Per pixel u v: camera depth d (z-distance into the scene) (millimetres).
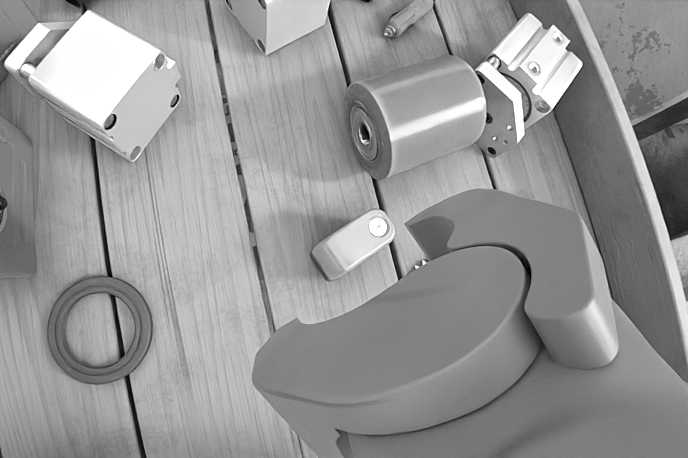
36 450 278
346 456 96
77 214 319
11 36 308
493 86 324
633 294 362
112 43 273
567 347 57
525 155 404
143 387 303
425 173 380
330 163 366
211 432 305
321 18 374
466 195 127
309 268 344
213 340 319
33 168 319
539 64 326
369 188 367
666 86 1085
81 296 302
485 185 388
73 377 289
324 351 95
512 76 334
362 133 339
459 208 119
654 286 337
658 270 330
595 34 1296
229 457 303
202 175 343
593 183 388
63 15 350
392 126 290
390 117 289
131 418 298
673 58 1034
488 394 63
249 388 316
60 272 308
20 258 281
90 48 269
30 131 325
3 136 270
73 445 285
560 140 417
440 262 96
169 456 296
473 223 102
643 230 340
